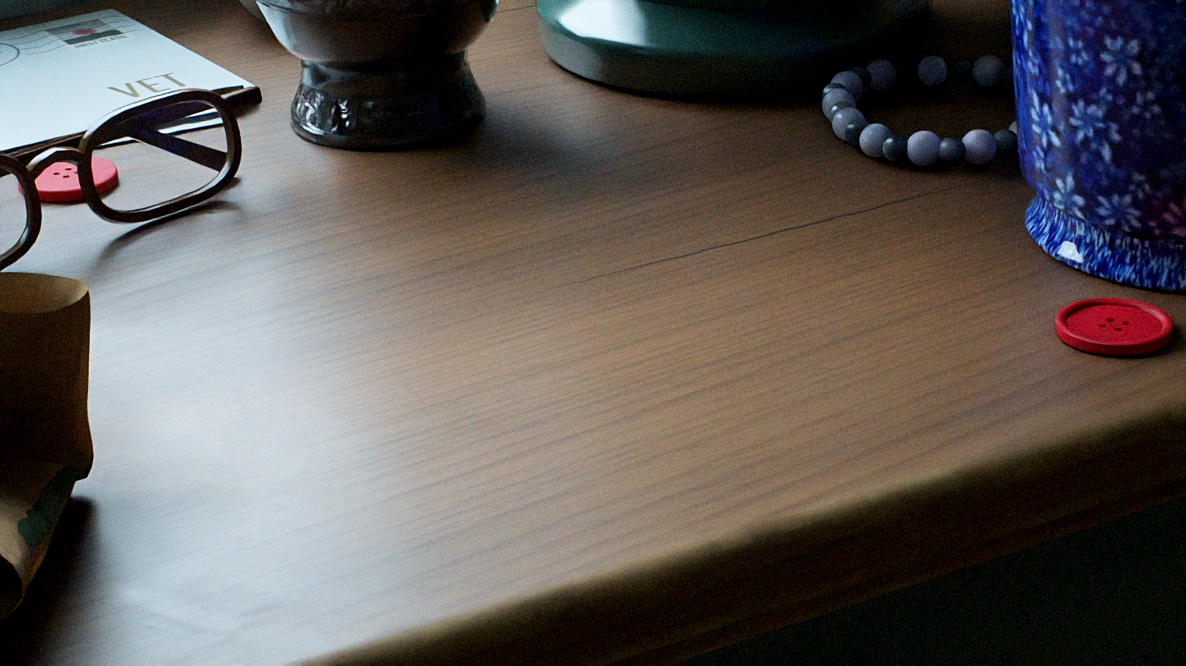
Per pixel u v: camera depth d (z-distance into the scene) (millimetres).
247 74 853
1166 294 676
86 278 705
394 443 612
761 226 725
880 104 810
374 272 703
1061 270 691
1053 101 674
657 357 650
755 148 779
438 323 673
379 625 538
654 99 820
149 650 532
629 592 556
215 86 826
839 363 644
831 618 627
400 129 785
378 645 533
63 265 714
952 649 650
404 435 616
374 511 583
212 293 694
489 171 768
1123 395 624
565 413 624
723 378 639
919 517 588
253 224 737
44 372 570
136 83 830
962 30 872
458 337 664
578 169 768
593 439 611
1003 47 856
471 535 572
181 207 744
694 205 740
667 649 577
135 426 623
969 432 609
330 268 707
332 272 704
